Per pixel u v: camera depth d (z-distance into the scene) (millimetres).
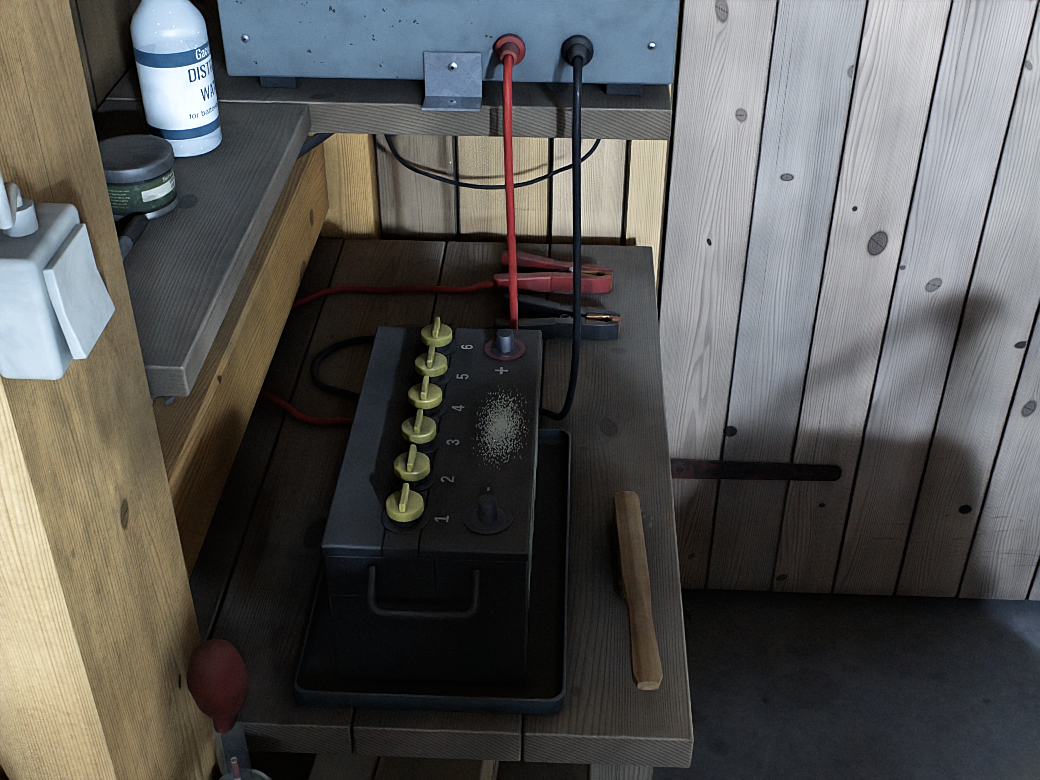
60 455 736
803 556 2296
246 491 1393
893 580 2321
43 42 696
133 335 854
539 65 1293
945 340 2014
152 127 1183
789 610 2330
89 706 800
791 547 2285
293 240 1629
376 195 1903
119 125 1257
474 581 1066
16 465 685
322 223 1816
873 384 2079
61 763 829
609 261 1825
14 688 787
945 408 2093
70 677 779
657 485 1405
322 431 1485
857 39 1739
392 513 1072
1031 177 1846
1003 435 2121
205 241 1059
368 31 1280
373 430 1196
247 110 1290
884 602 2348
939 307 1980
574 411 1520
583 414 1515
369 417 1213
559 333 1650
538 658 1187
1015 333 2003
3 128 650
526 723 1129
